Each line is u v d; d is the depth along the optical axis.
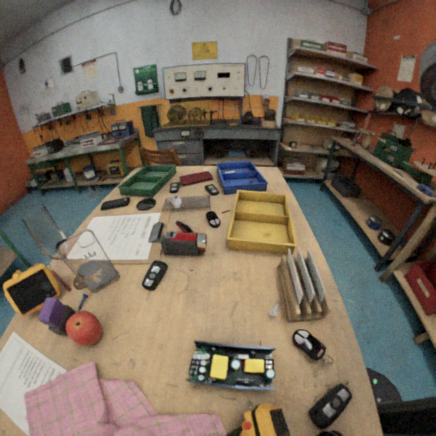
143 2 1.337
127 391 0.191
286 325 0.296
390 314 0.929
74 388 0.172
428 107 0.831
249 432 0.119
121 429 0.135
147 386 0.207
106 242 0.467
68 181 2.486
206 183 0.759
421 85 0.144
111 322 0.291
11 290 0.222
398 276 0.998
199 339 0.280
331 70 1.620
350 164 2.352
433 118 0.821
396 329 0.829
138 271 0.399
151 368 0.232
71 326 0.220
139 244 0.465
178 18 1.514
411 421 0.207
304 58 1.749
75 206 2.164
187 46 1.750
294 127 2.340
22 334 0.222
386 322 0.891
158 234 0.483
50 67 1.678
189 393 0.205
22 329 0.230
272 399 0.194
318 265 0.406
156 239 0.468
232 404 0.192
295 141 2.248
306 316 0.283
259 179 0.756
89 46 1.610
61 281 0.345
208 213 0.555
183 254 0.435
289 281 0.328
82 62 1.725
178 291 0.361
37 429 0.097
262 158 2.238
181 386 0.213
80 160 2.714
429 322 0.663
